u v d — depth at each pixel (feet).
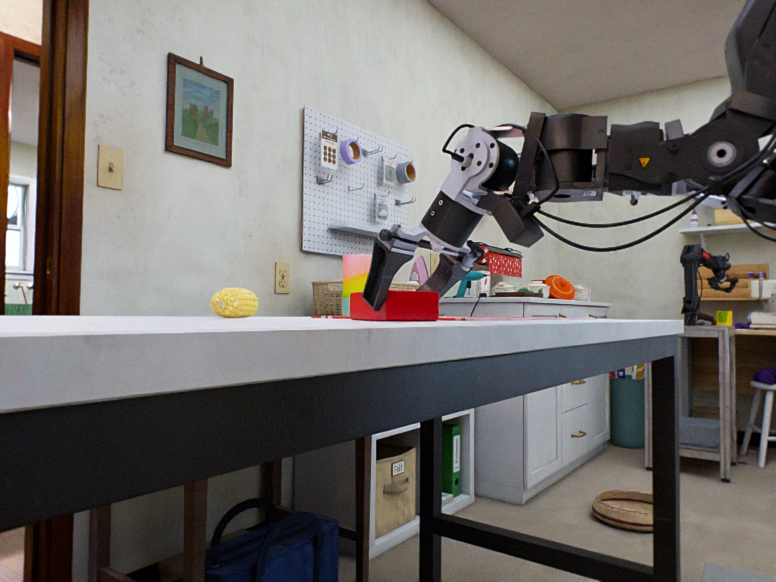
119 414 0.865
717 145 1.645
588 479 9.333
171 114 5.630
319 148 7.313
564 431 9.248
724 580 2.464
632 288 13.476
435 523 5.458
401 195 8.793
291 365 1.106
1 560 6.107
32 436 0.769
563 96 13.747
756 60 1.603
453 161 2.001
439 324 1.590
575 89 13.314
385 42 8.637
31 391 0.739
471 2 9.645
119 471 0.864
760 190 2.606
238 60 6.370
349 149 7.798
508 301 8.229
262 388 1.090
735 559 6.305
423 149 9.459
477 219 2.035
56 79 4.853
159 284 5.548
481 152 1.908
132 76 5.356
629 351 3.237
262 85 6.649
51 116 4.884
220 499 6.085
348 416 1.288
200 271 5.927
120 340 0.835
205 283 5.974
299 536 5.174
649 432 9.924
